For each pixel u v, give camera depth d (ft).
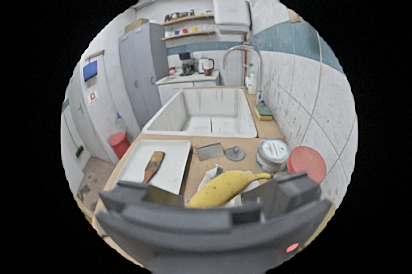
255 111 1.859
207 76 4.502
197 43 4.869
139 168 1.106
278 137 1.366
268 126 1.559
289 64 1.050
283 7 0.503
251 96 2.446
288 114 1.253
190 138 1.462
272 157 0.931
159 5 3.189
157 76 4.849
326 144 0.570
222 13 2.034
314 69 0.611
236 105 3.159
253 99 2.312
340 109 0.390
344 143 0.356
